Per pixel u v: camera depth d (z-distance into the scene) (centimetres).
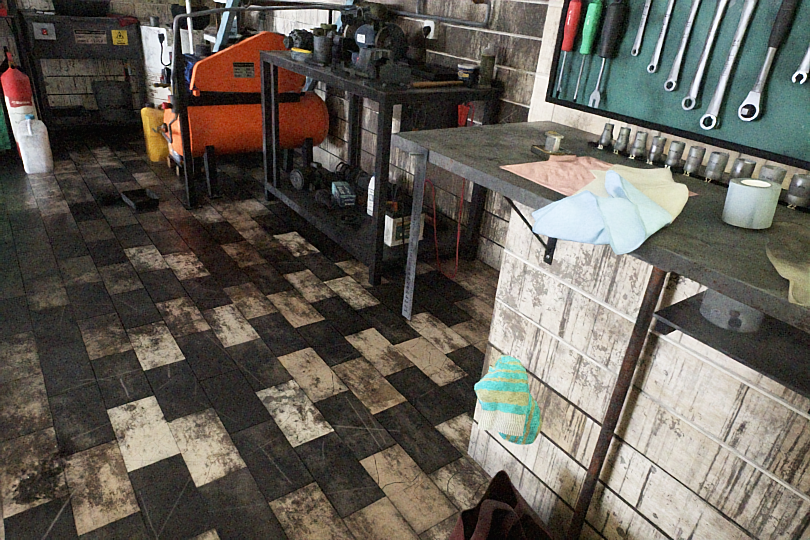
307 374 201.5
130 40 407.6
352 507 151.9
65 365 194.6
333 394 192.9
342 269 277.7
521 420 73.8
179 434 170.4
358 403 189.9
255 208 340.5
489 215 287.5
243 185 375.7
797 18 79.7
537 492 149.8
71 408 176.3
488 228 290.1
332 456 167.7
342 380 200.2
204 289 249.0
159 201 337.5
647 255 62.5
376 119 354.2
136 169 386.4
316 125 372.0
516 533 137.7
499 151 92.8
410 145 94.4
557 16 114.2
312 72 270.0
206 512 146.7
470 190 295.4
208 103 332.0
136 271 258.3
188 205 334.1
